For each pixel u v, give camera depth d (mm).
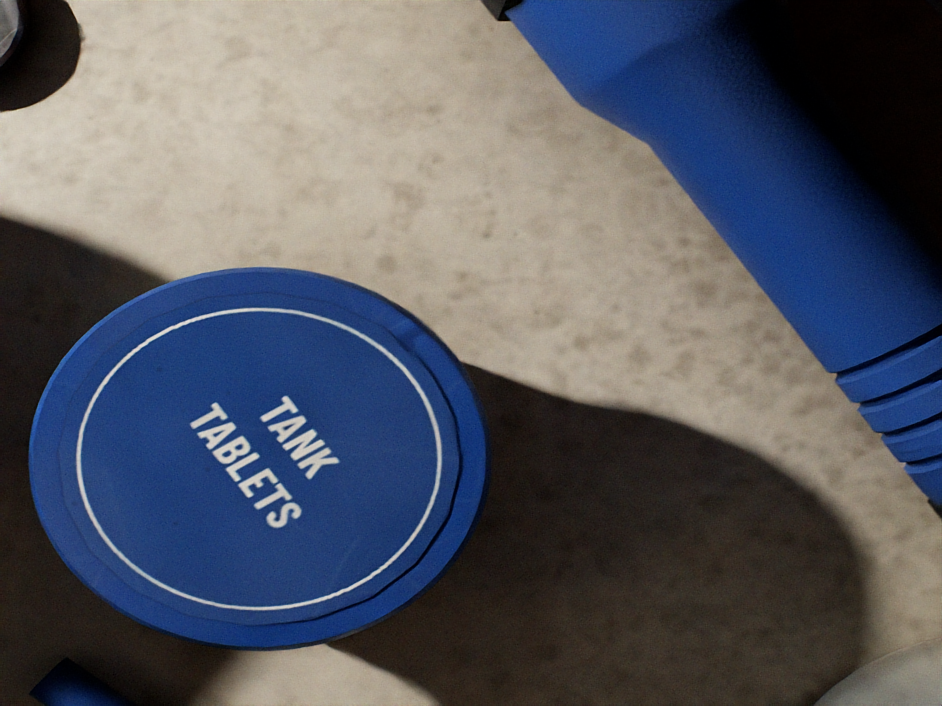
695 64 319
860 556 355
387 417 311
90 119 356
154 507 309
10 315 352
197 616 308
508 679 351
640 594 353
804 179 322
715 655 353
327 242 356
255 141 356
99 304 353
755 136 322
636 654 352
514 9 331
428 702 350
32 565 349
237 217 355
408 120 358
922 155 361
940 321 323
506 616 352
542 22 326
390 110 358
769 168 323
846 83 361
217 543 309
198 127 356
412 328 312
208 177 356
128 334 311
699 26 316
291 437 310
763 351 357
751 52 321
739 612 354
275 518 309
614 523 354
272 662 350
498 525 353
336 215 356
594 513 354
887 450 357
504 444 354
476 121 358
